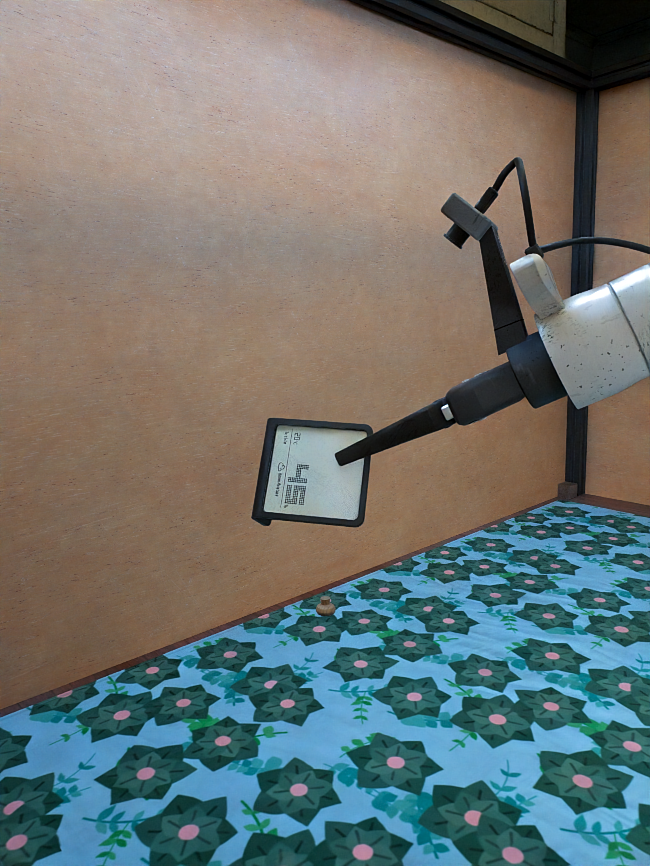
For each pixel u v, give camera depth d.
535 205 1.544
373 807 0.657
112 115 0.866
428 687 0.868
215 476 1.032
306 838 0.621
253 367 1.059
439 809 0.652
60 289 0.846
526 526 1.513
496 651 0.955
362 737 0.768
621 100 1.571
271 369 1.083
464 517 1.485
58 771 0.726
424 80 1.252
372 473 1.269
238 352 1.036
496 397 0.449
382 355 1.254
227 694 0.866
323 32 1.081
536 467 1.670
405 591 1.175
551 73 1.475
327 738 0.768
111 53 0.857
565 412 1.738
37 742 0.778
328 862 0.592
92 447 0.896
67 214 0.842
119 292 0.898
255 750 0.751
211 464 1.025
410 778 0.697
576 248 1.663
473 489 1.497
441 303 1.354
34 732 0.797
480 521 1.529
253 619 1.083
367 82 1.157
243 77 0.991
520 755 0.728
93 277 0.872
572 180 1.641
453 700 0.836
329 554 1.215
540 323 0.445
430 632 1.019
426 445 1.369
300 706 0.834
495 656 0.941
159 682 0.901
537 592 1.153
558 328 0.434
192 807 0.665
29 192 0.809
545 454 1.692
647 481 1.645
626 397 1.657
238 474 1.061
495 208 1.442
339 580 1.237
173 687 0.887
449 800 0.663
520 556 1.327
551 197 1.586
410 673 0.903
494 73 1.391
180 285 0.958
